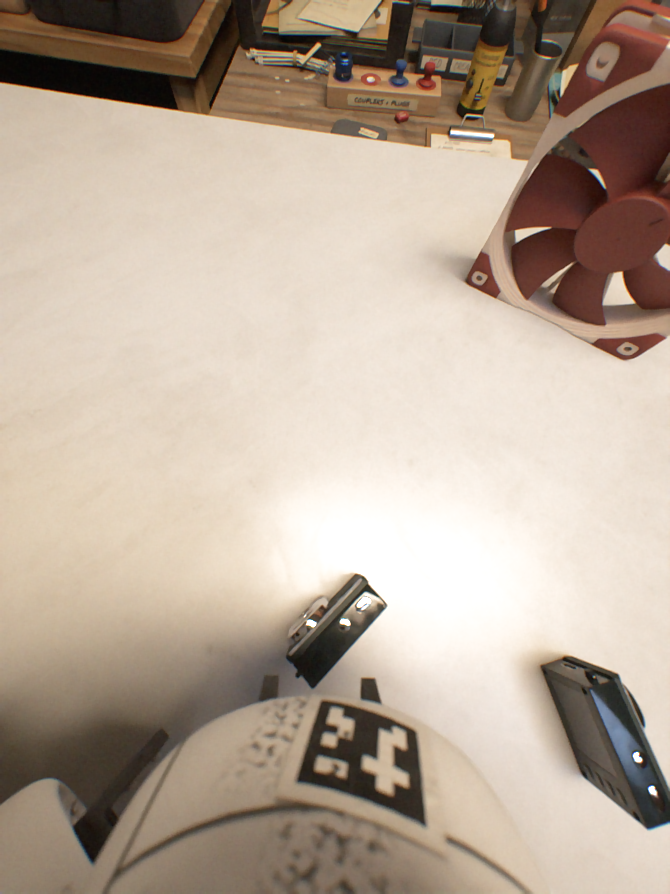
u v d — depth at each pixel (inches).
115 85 35.04
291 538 7.15
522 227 7.75
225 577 6.87
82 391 8.15
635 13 5.25
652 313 7.96
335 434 7.95
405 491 7.54
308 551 7.08
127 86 34.94
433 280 9.53
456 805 2.00
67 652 6.39
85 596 6.70
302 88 19.40
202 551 7.03
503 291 9.11
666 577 7.08
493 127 18.66
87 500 7.31
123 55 20.34
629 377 8.64
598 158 6.22
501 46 16.18
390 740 2.29
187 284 9.28
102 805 3.67
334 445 7.86
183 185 10.52
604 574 7.07
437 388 8.41
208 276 9.39
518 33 21.73
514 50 18.98
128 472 7.53
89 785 5.77
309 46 20.48
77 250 9.57
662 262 9.94
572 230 7.60
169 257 9.57
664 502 7.60
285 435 7.91
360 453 7.81
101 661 6.35
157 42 20.13
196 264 9.52
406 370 8.56
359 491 7.52
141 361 8.46
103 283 9.22
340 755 2.11
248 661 6.40
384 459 7.77
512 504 7.51
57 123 11.29
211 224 10.02
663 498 7.63
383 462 7.75
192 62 20.22
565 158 6.78
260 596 6.77
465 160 11.21
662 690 6.42
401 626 6.66
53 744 5.94
